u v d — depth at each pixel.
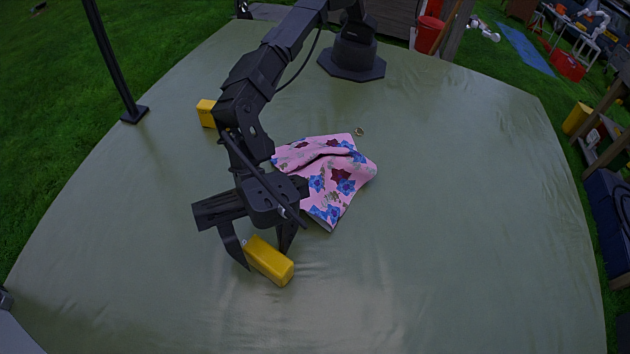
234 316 0.360
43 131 1.527
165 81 0.688
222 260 0.411
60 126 1.579
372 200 0.496
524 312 0.368
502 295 0.390
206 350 0.325
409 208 0.490
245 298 0.378
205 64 0.743
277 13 2.828
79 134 1.513
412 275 0.414
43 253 0.366
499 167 0.572
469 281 0.407
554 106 2.224
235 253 0.328
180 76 0.703
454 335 0.353
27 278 0.329
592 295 0.374
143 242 0.413
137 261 0.391
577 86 2.747
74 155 1.401
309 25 0.352
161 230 0.430
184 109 0.617
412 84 0.740
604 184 1.348
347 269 0.416
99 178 0.481
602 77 3.387
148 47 2.173
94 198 0.452
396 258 0.431
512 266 0.423
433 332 0.357
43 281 0.335
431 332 0.357
